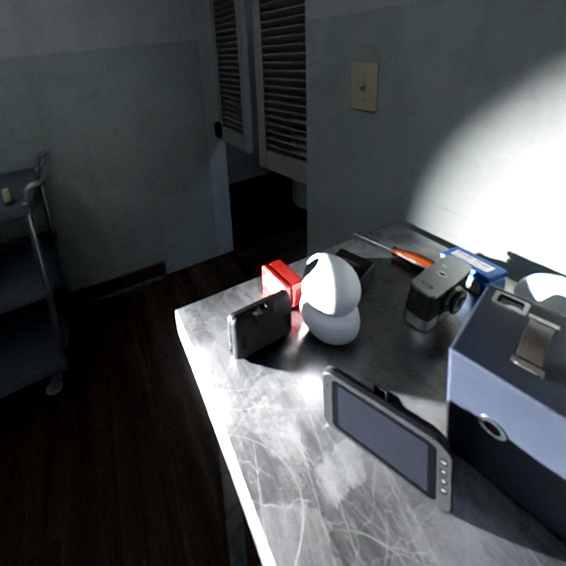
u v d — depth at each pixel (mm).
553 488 268
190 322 482
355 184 795
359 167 773
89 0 1379
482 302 344
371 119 716
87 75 1438
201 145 1727
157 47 1531
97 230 1604
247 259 1866
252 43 2323
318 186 929
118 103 1516
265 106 1201
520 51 469
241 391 382
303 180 1096
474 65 519
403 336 430
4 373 1187
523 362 284
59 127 1438
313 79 868
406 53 615
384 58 659
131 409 1153
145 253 1733
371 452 318
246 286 542
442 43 555
